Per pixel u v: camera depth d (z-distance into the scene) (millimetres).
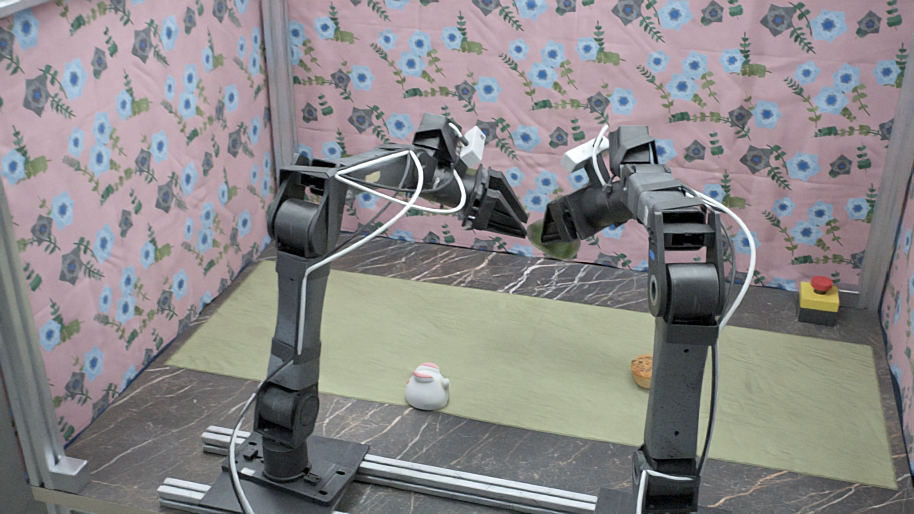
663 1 1832
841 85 1814
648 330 1876
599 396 1684
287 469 1406
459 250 2168
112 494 1457
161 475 1496
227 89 1924
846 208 1920
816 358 1794
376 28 2009
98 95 1524
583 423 1617
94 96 1515
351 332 1861
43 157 1413
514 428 1605
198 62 1796
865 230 1929
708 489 1477
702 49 1857
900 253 1825
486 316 1917
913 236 1745
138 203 1673
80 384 1570
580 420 1624
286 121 2107
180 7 1717
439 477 1450
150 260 1733
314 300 1347
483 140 1591
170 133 1734
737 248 2019
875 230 1874
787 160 1906
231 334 1852
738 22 1812
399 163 1466
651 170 1361
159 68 1673
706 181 1965
